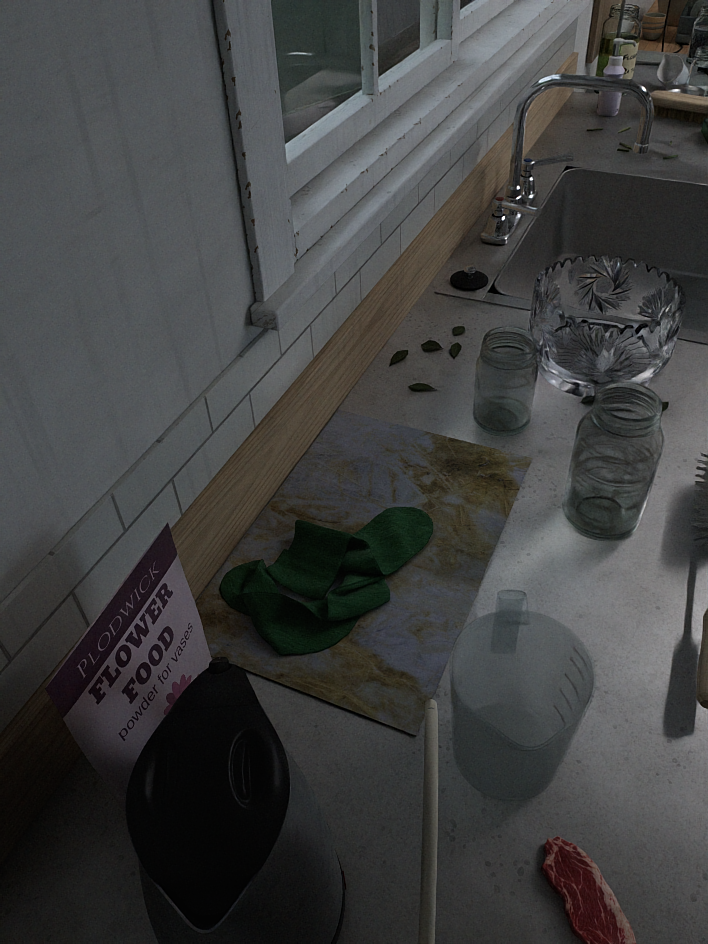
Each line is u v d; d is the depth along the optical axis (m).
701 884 0.598
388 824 0.646
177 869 0.431
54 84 0.506
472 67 1.333
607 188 1.669
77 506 0.641
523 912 0.590
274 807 0.450
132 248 0.622
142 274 0.642
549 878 0.599
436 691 0.738
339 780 0.676
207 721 0.480
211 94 0.664
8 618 0.586
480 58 1.374
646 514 0.898
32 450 0.576
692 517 0.861
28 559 0.602
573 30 1.942
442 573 0.842
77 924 0.596
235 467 0.840
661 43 2.892
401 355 1.159
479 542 0.874
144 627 0.590
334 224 0.959
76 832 0.650
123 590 0.558
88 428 0.629
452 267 1.354
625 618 0.791
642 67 2.528
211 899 0.436
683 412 1.035
